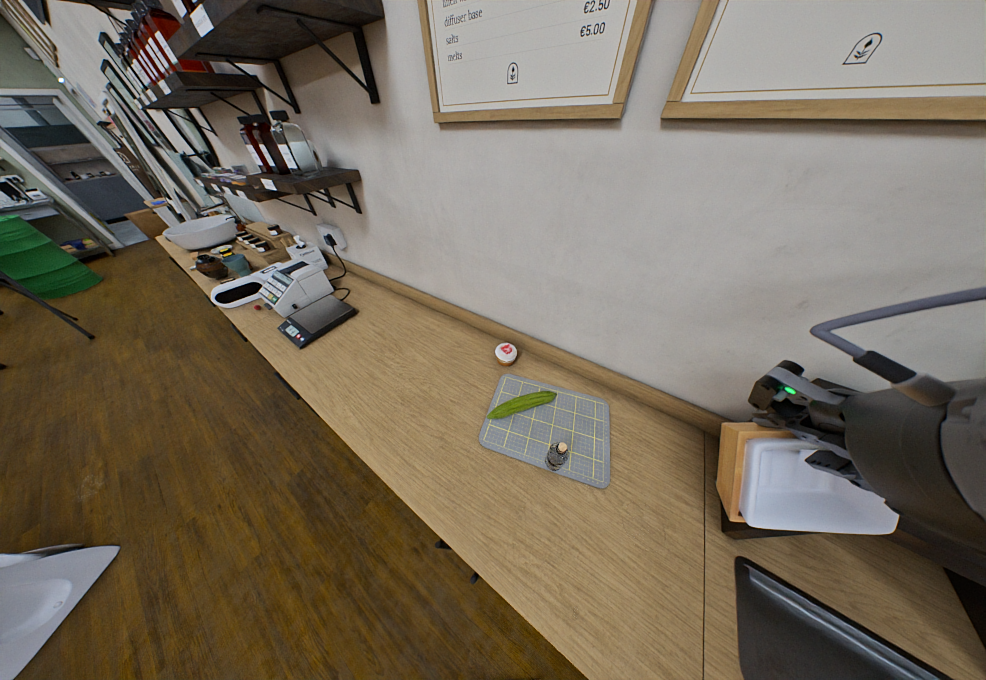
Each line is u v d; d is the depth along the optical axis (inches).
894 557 14.39
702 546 15.39
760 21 8.46
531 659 31.94
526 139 15.73
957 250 9.02
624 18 10.21
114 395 67.13
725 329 15.76
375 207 29.69
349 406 24.25
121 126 80.08
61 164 189.56
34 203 119.87
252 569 39.48
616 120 12.67
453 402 24.28
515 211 19.42
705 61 9.71
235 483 49.50
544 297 23.19
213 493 48.14
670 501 17.35
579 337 23.71
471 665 31.74
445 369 27.44
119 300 106.98
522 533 16.39
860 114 8.28
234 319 35.81
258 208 56.36
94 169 202.62
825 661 12.38
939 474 3.24
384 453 20.73
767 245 12.20
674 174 12.66
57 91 123.52
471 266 26.37
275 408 62.79
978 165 7.82
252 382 69.41
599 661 12.19
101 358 78.77
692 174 12.26
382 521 44.31
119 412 62.87
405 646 33.13
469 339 30.90
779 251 12.07
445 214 23.88
